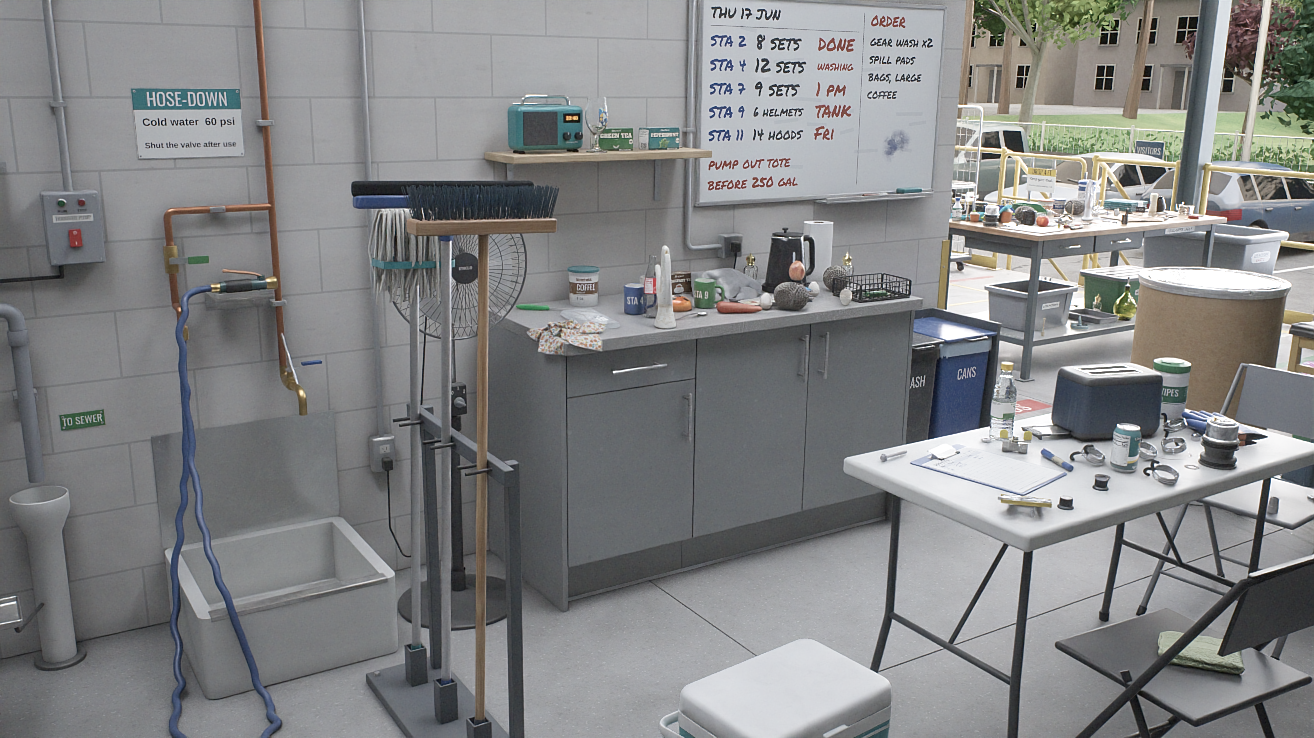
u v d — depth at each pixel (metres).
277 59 3.418
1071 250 6.590
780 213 4.570
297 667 3.276
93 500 3.410
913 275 5.045
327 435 3.754
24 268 3.179
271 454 3.667
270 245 3.525
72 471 3.361
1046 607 3.787
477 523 2.707
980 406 4.898
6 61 3.050
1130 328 7.056
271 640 3.216
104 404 3.368
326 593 3.272
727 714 2.469
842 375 4.147
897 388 4.315
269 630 3.206
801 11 4.394
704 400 3.831
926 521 4.508
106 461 3.406
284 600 3.211
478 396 2.635
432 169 3.752
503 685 3.263
